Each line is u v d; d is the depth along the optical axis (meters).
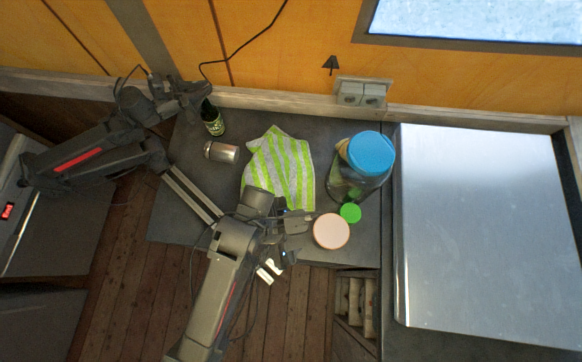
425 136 0.865
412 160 0.839
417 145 0.855
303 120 1.012
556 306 0.702
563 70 0.810
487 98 0.948
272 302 1.667
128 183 1.935
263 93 0.975
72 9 0.805
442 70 0.854
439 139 0.860
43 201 1.294
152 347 1.599
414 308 0.705
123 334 1.624
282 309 1.653
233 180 0.941
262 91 0.978
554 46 0.736
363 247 0.861
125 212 1.866
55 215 1.367
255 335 1.610
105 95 1.058
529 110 0.983
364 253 0.855
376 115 0.975
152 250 1.780
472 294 0.714
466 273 0.731
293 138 0.983
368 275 0.987
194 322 0.452
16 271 1.206
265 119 1.016
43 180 0.670
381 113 0.960
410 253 0.750
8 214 1.139
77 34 0.894
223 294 0.446
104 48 0.941
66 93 1.079
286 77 0.973
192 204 0.898
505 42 0.737
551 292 0.713
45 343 1.395
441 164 0.833
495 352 0.762
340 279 1.562
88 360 1.585
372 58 0.842
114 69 1.040
